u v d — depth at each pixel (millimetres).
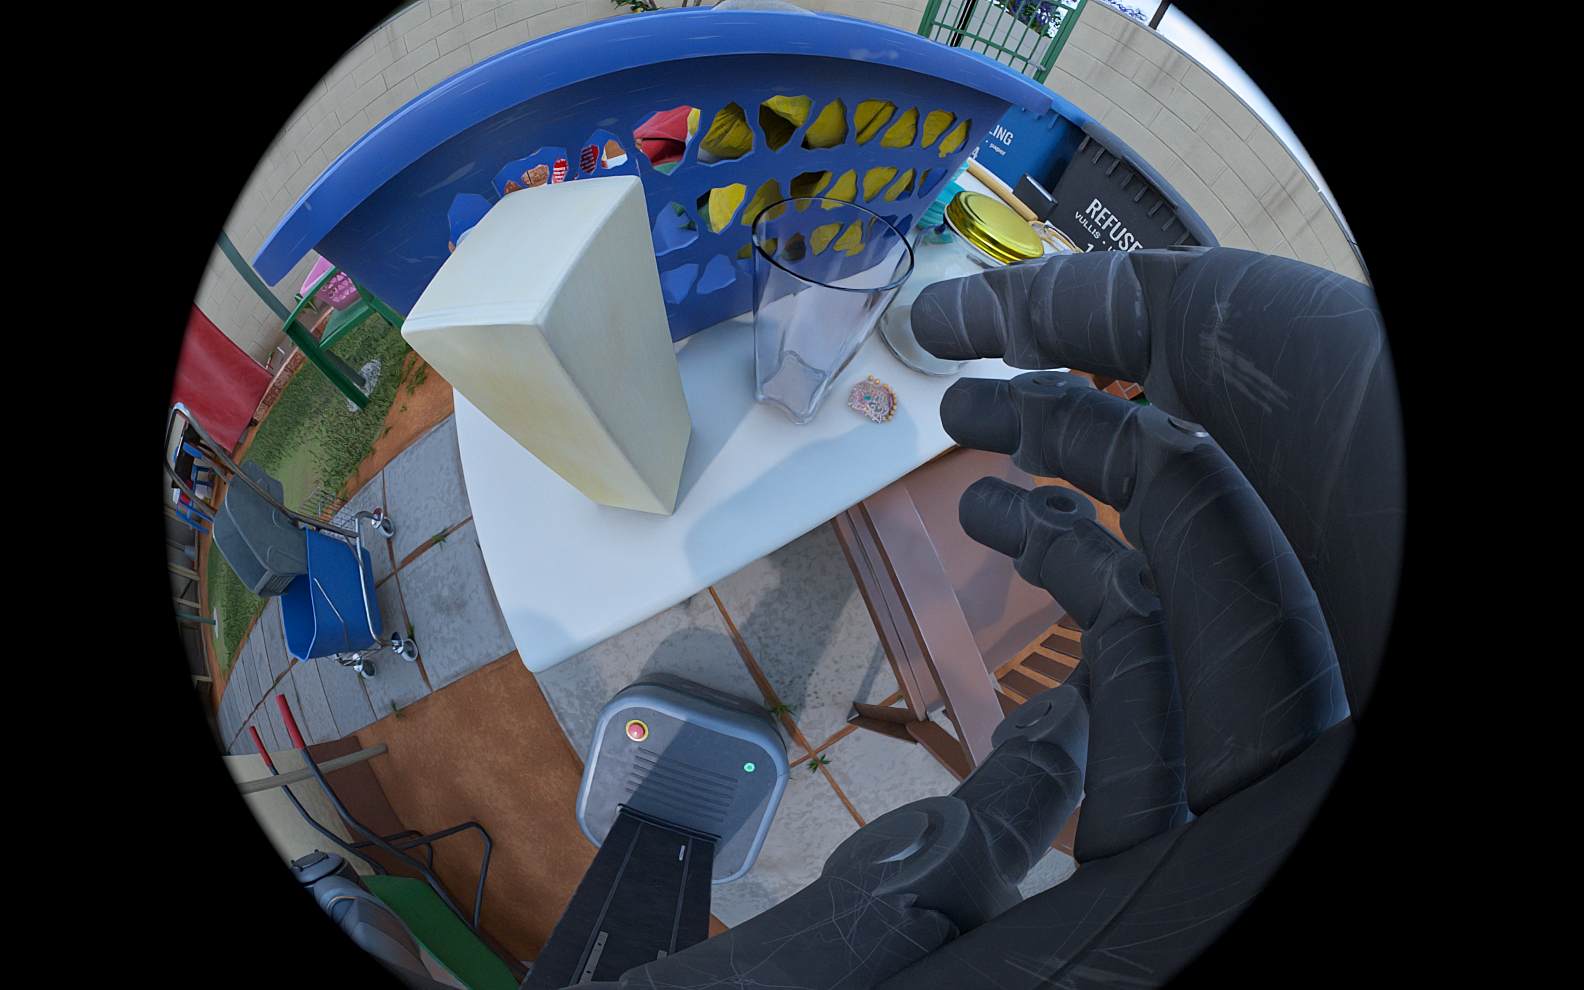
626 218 97
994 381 63
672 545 265
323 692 530
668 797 566
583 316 92
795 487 289
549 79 50
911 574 348
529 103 64
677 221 361
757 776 605
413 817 506
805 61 98
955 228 203
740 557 270
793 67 101
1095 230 719
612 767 570
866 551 579
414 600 781
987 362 357
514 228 82
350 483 821
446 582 823
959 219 197
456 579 833
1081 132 568
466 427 266
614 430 135
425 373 997
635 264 117
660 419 198
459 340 75
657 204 160
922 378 336
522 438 147
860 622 966
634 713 612
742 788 593
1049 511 59
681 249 206
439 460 920
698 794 578
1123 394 1201
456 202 214
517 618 232
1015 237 190
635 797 556
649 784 570
